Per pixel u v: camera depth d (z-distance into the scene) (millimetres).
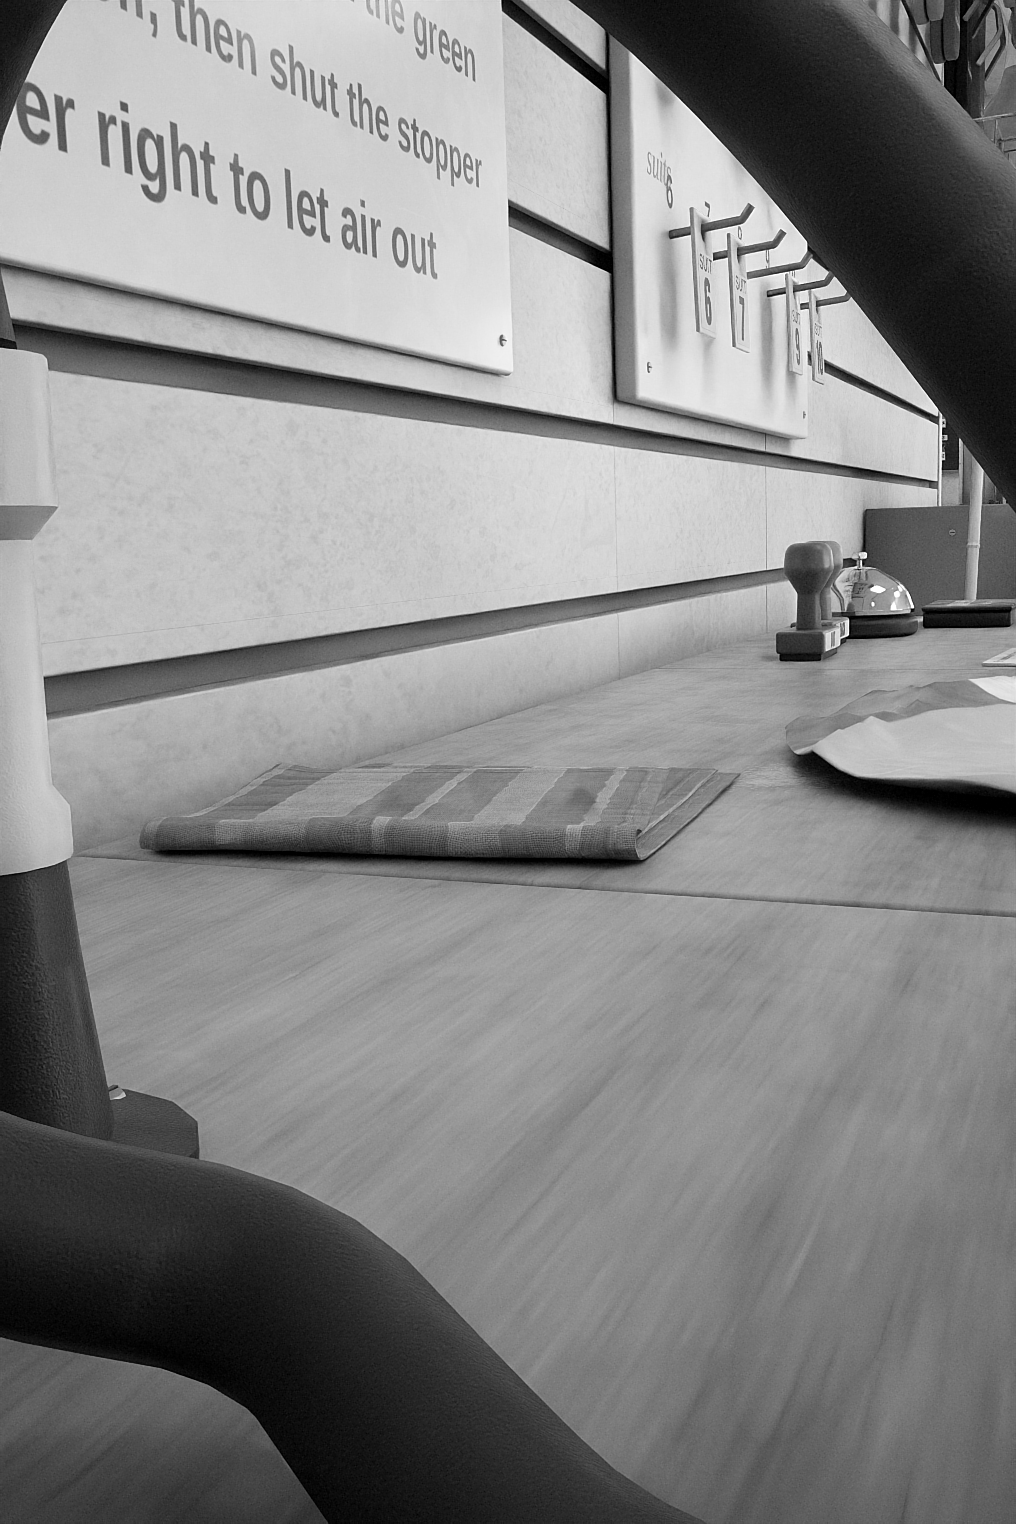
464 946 299
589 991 267
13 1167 126
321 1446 111
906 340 134
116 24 437
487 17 681
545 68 766
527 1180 189
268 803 446
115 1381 147
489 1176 191
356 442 591
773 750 549
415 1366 112
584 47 818
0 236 395
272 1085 226
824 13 135
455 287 658
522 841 371
